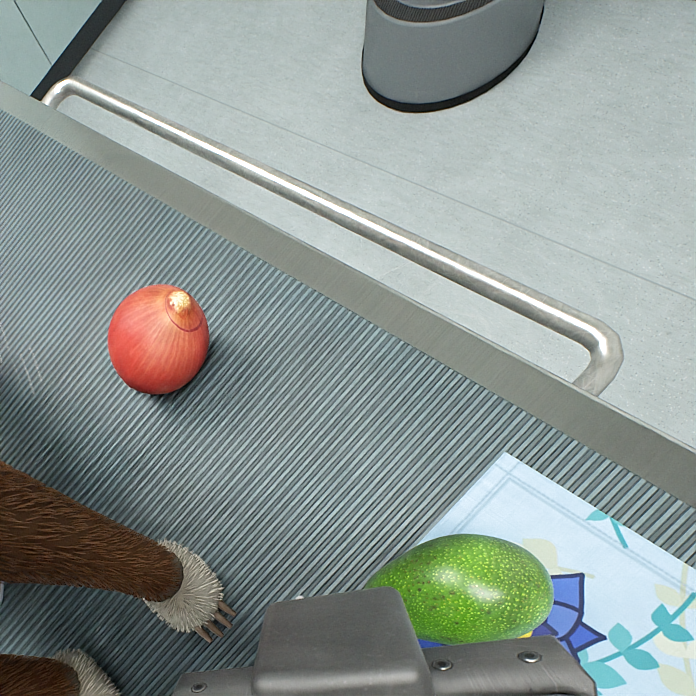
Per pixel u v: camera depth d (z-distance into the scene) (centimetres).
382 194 126.3
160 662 33.3
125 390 39.0
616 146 108.4
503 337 108.8
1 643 38.4
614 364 29.3
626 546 25.4
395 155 127.3
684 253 99.6
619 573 25.3
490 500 28.1
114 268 42.1
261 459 33.7
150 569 27.1
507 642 11.6
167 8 169.8
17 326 44.9
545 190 112.0
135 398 38.5
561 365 103.5
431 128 125.2
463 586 22.5
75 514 21.3
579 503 26.5
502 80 120.5
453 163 121.2
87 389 40.4
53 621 37.0
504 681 10.3
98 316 41.6
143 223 41.9
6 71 161.6
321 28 144.2
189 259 39.4
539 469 27.6
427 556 24.2
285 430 33.5
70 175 46.5
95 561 21.8
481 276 33.1
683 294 98.2
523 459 28.0
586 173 109.5
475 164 119.1
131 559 25.2
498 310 110.3
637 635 24.5
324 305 34.3
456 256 33.9
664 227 101.9
